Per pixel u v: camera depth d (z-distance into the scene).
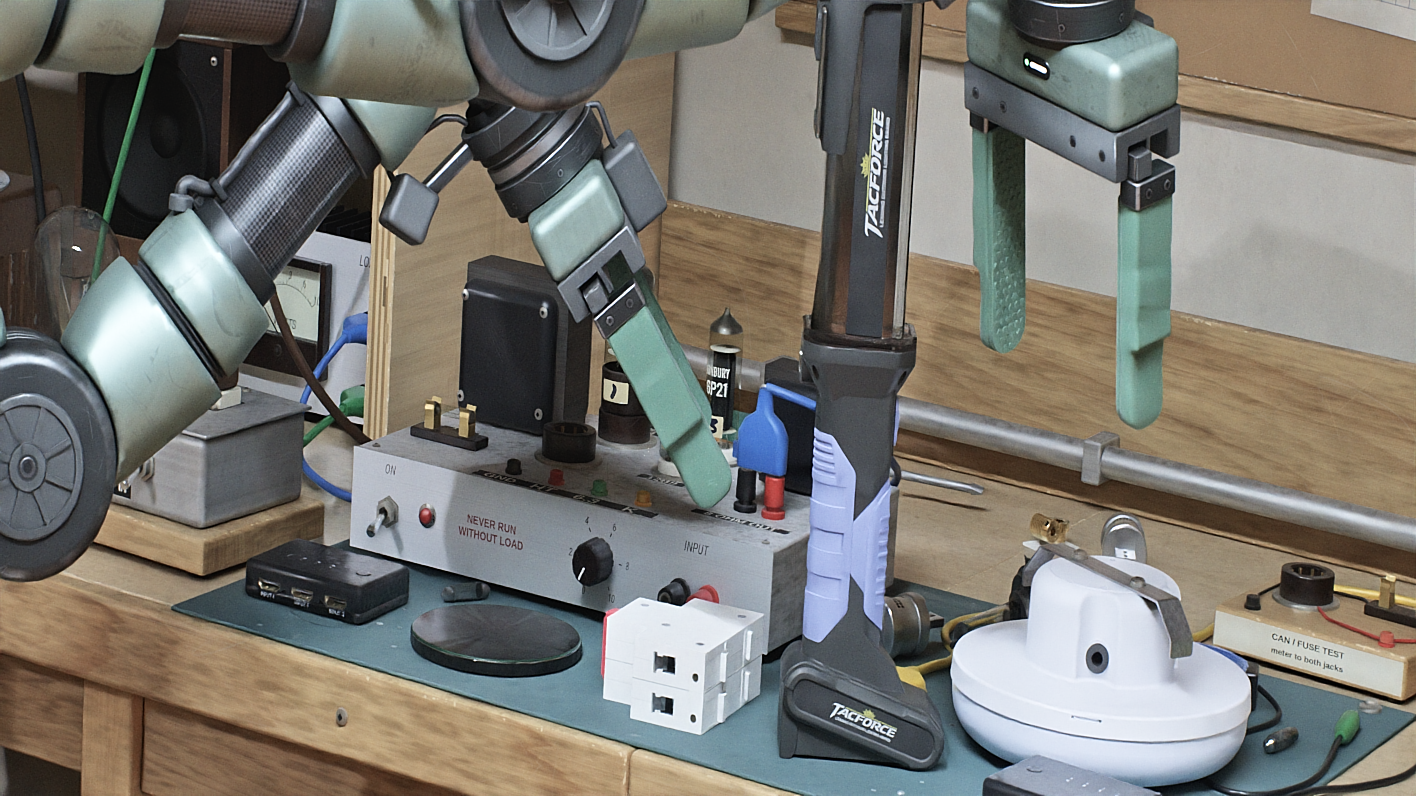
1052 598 2.331
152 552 2.536
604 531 2.500
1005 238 2.185
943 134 2.922
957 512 2.816
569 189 2.302
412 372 2.746
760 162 2.997
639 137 2.969
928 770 2.315
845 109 2.257
